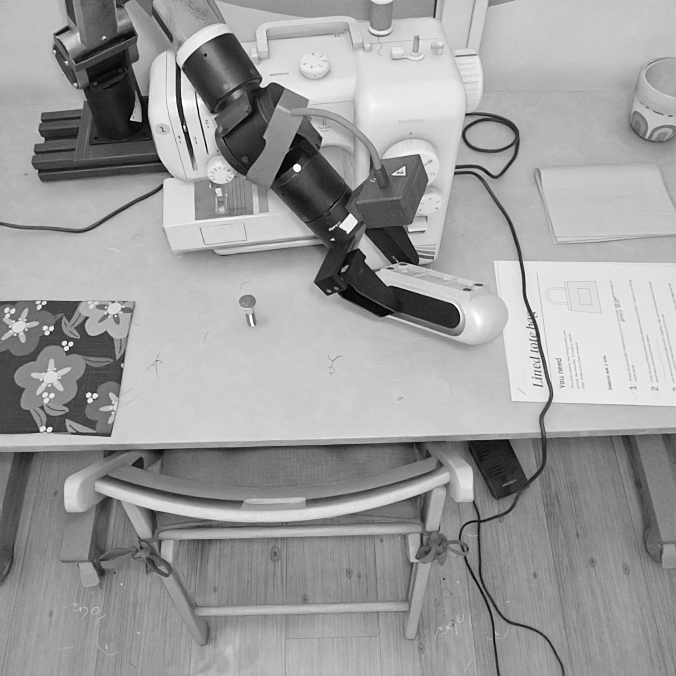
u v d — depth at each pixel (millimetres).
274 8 983
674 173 977
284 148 586
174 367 813
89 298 866
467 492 695
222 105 588
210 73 573
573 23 1011
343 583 1386
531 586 1380
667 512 1327
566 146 1006
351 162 755
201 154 700
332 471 936
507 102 1058
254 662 1308
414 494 735
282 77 658
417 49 660
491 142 1010
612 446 1538
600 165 972
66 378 803
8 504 1367
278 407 784
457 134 683
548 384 784
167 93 648
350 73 661
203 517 727
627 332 833
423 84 647
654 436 1412
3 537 1437
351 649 1320
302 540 1433
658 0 979
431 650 1318
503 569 1398
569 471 1508
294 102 582
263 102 572
